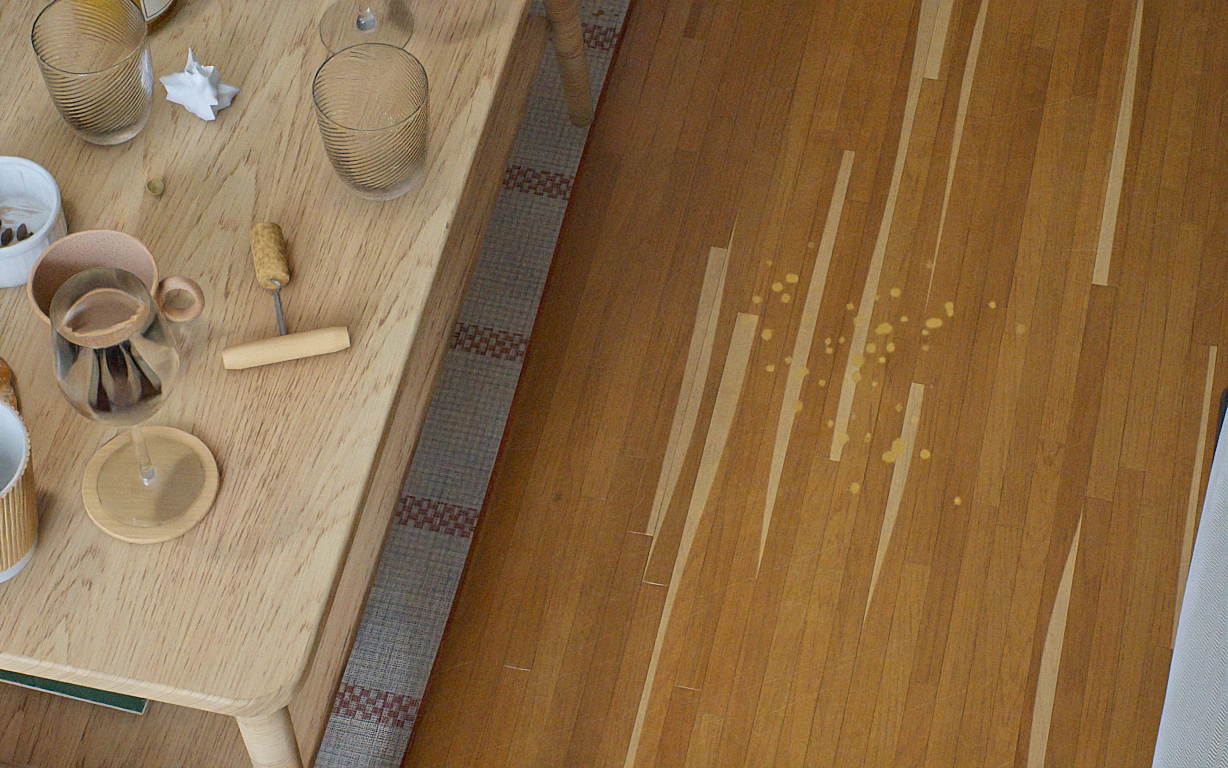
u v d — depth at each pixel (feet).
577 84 8.356
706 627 7.544
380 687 7.436
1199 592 5.972
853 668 7.468
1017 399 7.964
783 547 7.687
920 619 7.550
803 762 7.305
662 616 7.565
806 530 7.718
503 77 6.891
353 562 7.047
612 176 8.456
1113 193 8.394
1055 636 7.514
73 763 6.729
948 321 8.126
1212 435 7.884
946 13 8.824
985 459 7.847
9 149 6.741
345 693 7.425
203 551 6.075
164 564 6.057
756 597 7.596
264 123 6.778
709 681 7.448
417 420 7.295
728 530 7.721
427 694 7.418
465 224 7.671
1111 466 7.828
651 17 8.829
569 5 8.034
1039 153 8.488
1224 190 8.396
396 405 6.343
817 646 7.506
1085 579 7.616
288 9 6.994
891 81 8.662
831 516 7.744
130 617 5.981
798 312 8.152
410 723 7.375
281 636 5.949
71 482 6.183
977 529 7.713
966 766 7.293
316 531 6.101
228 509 6.137
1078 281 8.204
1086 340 8.081
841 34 8.778
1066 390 7.980
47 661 5.922
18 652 5.935
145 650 5.934
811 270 8.240
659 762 7.311
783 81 8.668
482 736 7.361
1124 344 8.071
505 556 7.682
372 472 6.220
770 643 7.513
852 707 7.397
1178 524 7.714
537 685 7.447
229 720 6.791
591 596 7.605
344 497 6.151
